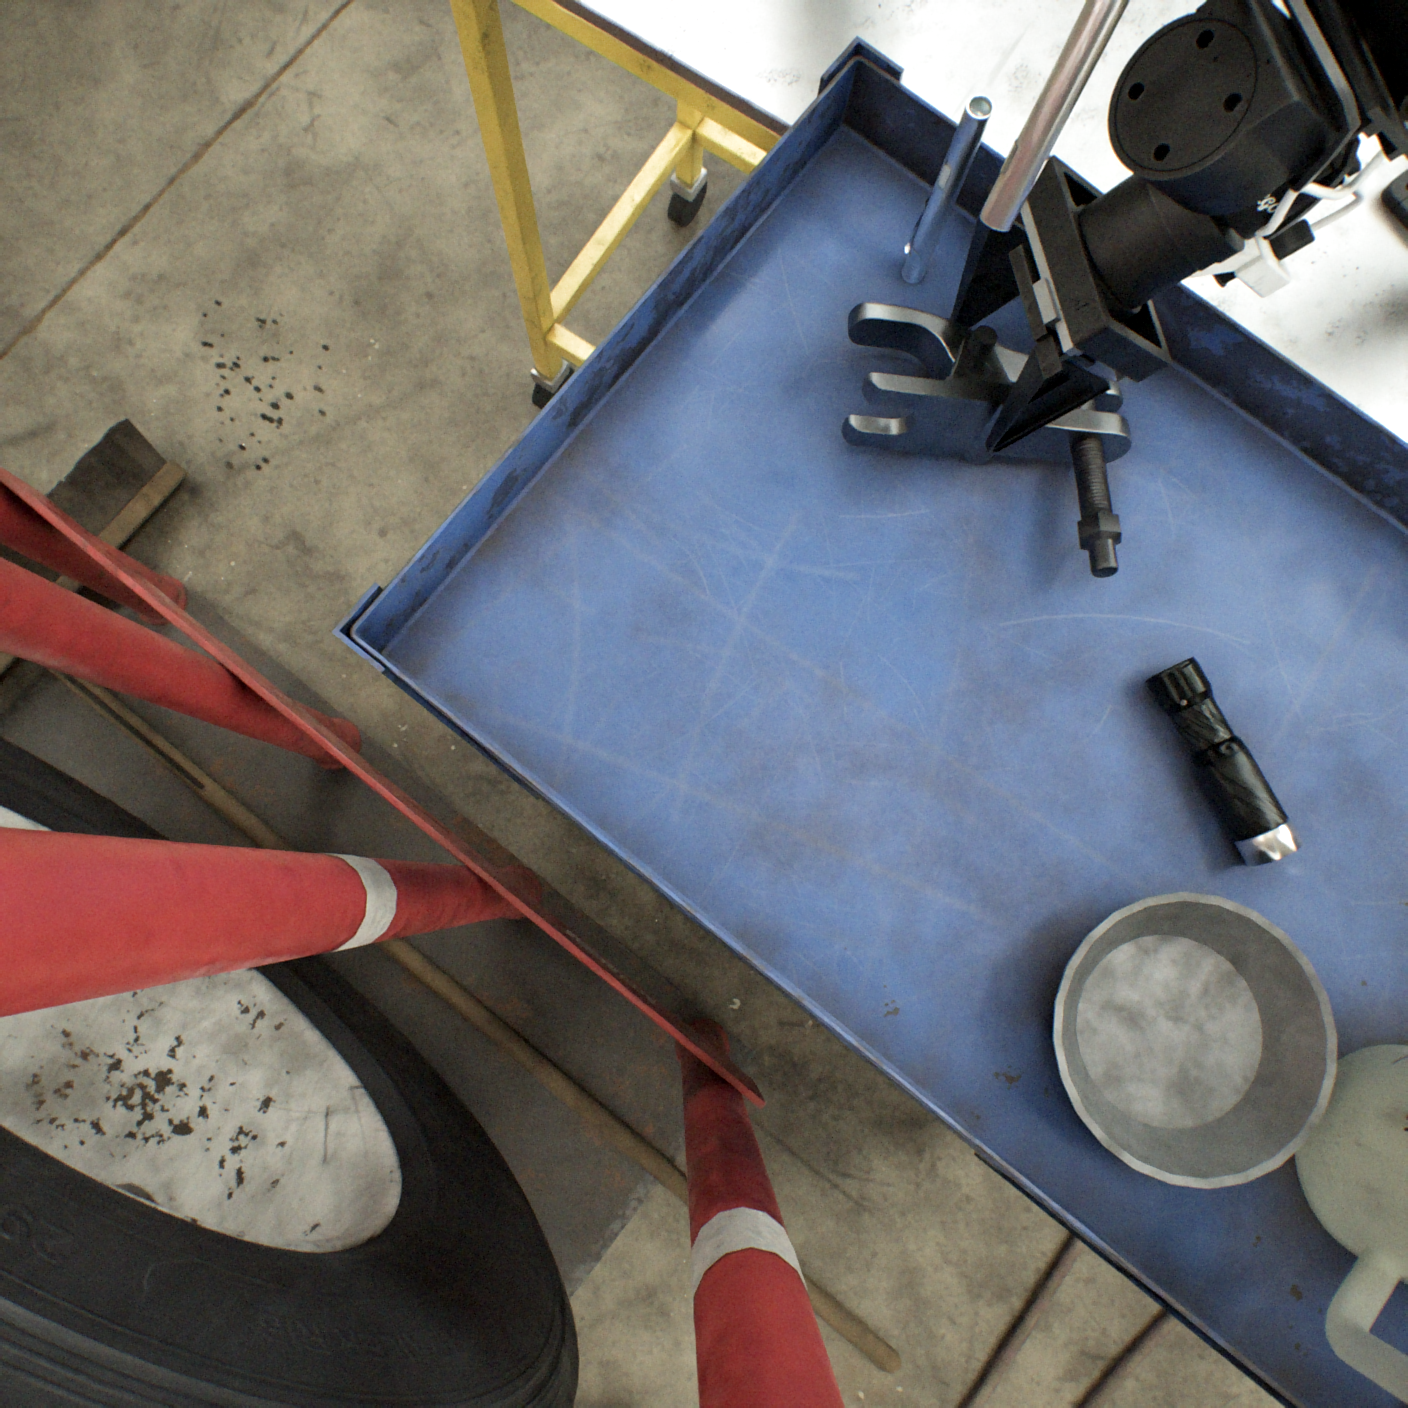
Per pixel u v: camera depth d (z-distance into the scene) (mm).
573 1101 1353
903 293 681
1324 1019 570
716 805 626
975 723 637
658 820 624
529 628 641
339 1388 598
